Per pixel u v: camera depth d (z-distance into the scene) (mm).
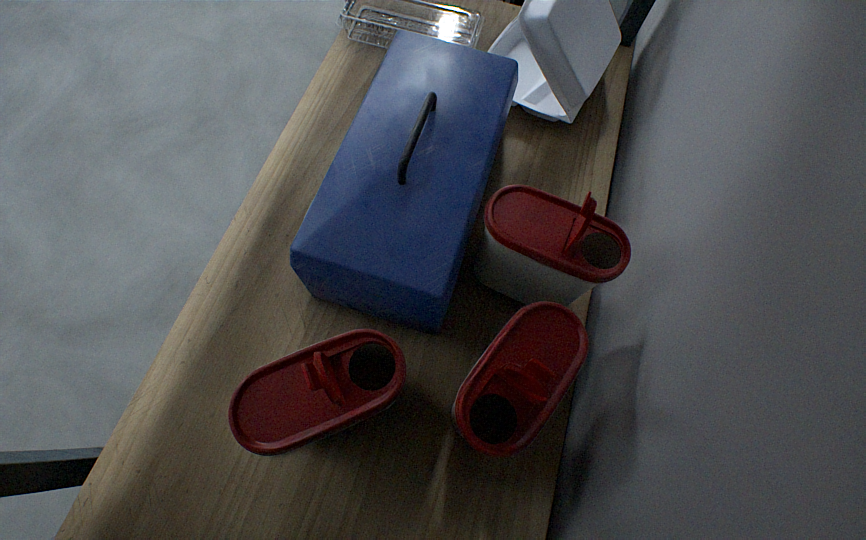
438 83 572
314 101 748
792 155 335
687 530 323
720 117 469
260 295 612
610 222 481
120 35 1021
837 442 229
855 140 278
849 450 221
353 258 471
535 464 546
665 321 452
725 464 305
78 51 997
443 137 539
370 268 468
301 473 529
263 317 600
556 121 759
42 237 819
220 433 541
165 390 557
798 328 279
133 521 501
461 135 542
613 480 456
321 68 777
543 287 540
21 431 692
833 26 328
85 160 887
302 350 410
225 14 1065
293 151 706
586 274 456
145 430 538
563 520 551
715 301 376
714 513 301
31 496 658
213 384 563
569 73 648
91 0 1061
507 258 511
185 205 860
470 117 553
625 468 440
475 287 633
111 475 518
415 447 547
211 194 872
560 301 561
